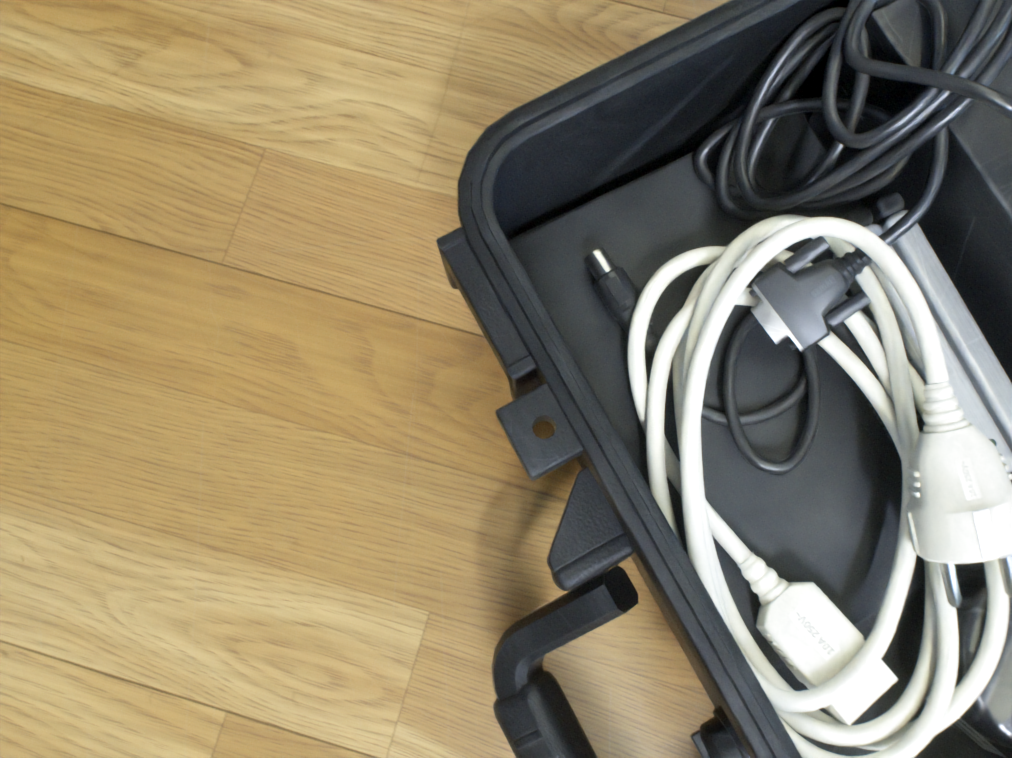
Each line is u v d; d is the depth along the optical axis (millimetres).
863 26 309
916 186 341
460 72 438
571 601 304
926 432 303
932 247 350
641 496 274
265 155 429
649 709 371
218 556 387
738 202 367
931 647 315
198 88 437
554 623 307
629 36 442
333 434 398
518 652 314
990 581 313
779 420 346
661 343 335
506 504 391
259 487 393
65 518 391
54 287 414
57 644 379
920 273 332
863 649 307
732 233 364
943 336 327
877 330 338
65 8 447
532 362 286
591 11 445
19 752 369
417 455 396
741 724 259
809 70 343
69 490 393
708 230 364
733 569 333
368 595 382
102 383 404
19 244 419
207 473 395
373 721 371
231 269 416
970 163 306
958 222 327
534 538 387
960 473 291
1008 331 330
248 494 392
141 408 401
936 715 301
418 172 426
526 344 286
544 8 446
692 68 319
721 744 299
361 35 443
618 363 351
